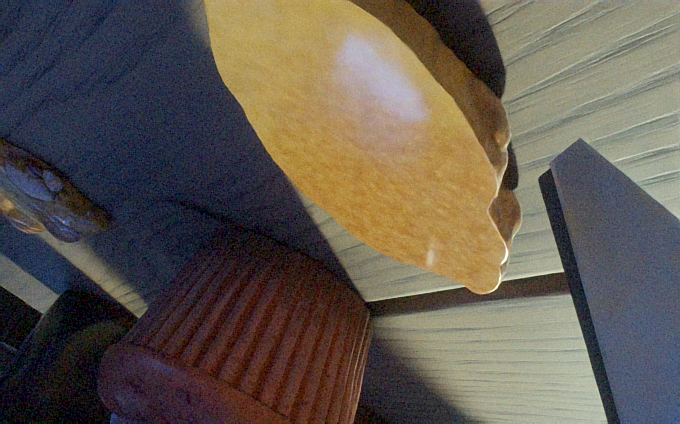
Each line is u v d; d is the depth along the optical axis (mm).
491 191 135
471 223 146
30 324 2074
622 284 63
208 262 222
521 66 123
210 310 209
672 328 57
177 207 236
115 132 213
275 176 191
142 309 353
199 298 213
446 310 208
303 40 125
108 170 238
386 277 208
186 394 193
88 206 267
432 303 211
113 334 363
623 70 115
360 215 163
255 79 140
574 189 77
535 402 230
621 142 127
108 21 169
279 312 208
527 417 243
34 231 294
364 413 314
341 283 221
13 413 342
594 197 74
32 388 348
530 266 170
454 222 148
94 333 360
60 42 187
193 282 218
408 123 130
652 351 57
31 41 193
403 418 303
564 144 133
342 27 118
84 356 355
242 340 202
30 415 342
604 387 61
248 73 139
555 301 178
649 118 120
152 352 200
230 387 193
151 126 200
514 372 220
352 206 161
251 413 192
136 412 206
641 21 106
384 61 120
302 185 163
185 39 161
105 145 224
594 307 64
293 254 218
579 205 75
